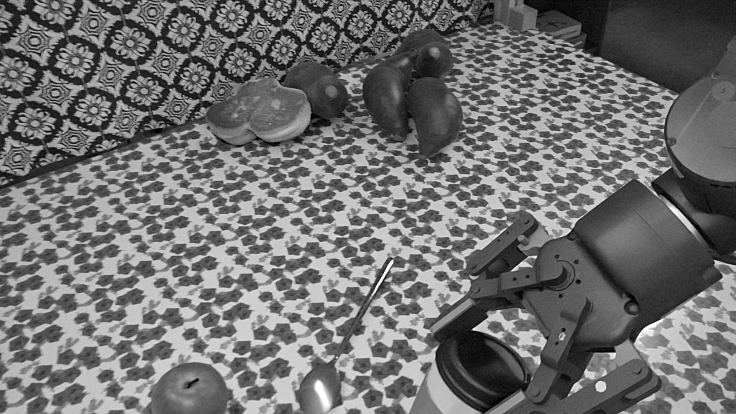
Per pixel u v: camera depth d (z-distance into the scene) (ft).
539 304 1.266
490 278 1.419
